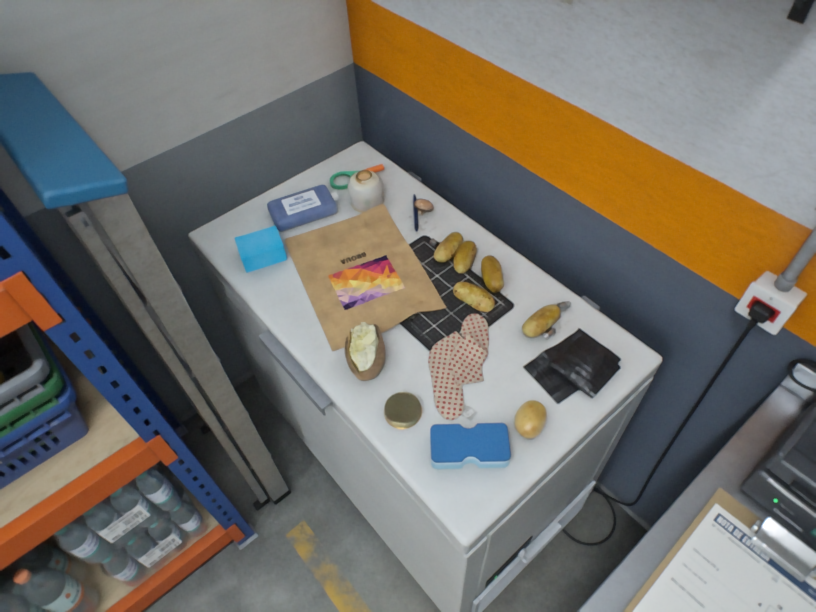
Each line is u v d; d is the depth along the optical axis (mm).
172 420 2014
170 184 1478
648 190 1084
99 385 1047
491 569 1314
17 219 1273
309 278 1337
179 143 1428
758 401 1156
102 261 971
